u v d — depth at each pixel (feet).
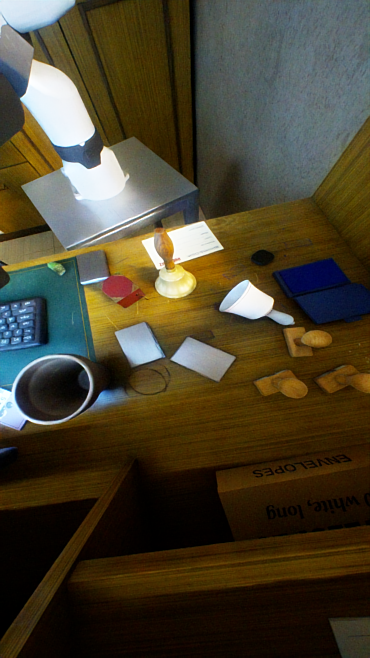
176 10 2.028
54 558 0.868
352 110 1.004
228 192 2.767
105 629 0.406
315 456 0.846
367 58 0.883
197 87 2.606
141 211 1.722
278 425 0.920
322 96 1.122
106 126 2.875
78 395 0.987
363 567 0.389
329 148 1.183
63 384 0.992
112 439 0.986
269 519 0.710
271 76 1.413
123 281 1.097
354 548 0.399
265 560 0.408
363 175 0.945
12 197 3.676
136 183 1.834
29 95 1.116
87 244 1.769
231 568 0.411
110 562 0.463
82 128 1.320
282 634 0.374
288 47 1.219
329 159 1.206
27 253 4.686
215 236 1.280
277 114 1.475
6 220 4.146
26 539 0.901
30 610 0.383
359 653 0.353
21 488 0.968
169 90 2.617
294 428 0.909
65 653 0.389
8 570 0.874
